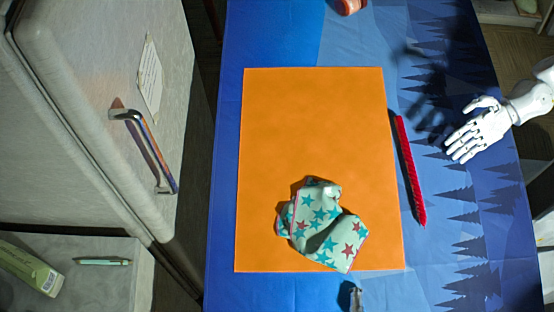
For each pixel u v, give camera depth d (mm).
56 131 681
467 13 1332
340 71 1233
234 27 1325
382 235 1017
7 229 1091
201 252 1433
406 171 1090
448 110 1166
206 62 2306
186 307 1419
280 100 1195
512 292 937
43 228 1064
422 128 1144
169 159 1083
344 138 1136
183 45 1218
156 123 975
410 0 1360
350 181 1082
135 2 822
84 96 624
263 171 1103
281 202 1064
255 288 975
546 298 1408
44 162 763
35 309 913
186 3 2519
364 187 1073
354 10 1298
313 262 996
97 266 961
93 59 647
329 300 957
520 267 962
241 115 1178
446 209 1040
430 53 1257
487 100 999
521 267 962
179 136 1182
